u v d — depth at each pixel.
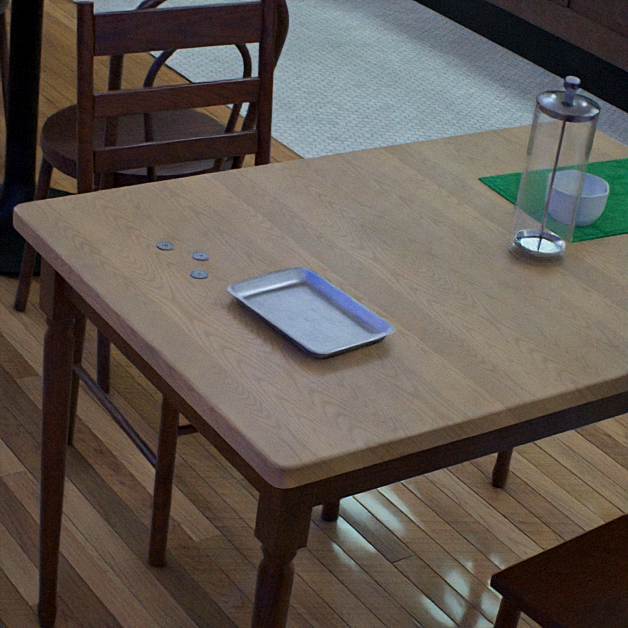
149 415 3.204
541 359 2.053
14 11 3.545
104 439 3.110
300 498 1.860
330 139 4.579
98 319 2.204
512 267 2.278
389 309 2.122
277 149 4.469
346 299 2.103
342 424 1.861
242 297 2.100
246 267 2.179
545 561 2.159
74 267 2.123
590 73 5.172
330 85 4.964
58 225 2.223
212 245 2.225
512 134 2.732
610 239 2.403
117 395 3.255
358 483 1.930
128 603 2.687
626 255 2.360
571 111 2.175
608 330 2.145
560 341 2.101
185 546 2.844
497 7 5.478
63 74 4.784
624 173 2.635
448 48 5.415
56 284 2.273
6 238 3.718
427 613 2.759
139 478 3.010
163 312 2.043
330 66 5.116
